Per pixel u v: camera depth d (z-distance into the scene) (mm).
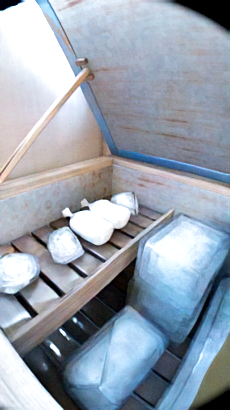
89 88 667
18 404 145
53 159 882
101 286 526
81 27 472
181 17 325
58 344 585
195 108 502
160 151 741
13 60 599
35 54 643
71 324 648
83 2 397
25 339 347
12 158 518
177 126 592
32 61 647
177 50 398
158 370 520
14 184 593
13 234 634
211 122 507
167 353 564
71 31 499
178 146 663
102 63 547
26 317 405
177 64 427
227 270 712
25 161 782
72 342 593
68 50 565
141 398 462
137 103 608
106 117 756
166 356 556
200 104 482
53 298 451
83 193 825
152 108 590
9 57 585
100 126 826
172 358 549
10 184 593
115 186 953
